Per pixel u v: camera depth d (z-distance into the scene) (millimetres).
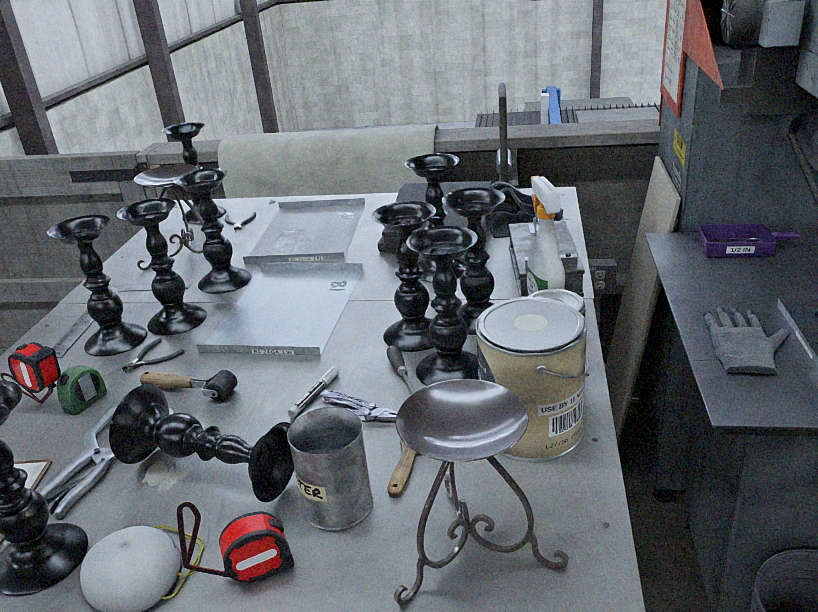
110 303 1440
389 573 919
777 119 1680
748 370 1289
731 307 1500
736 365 1302
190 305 1559
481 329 1042
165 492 1087
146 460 1157
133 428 1095
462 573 909
